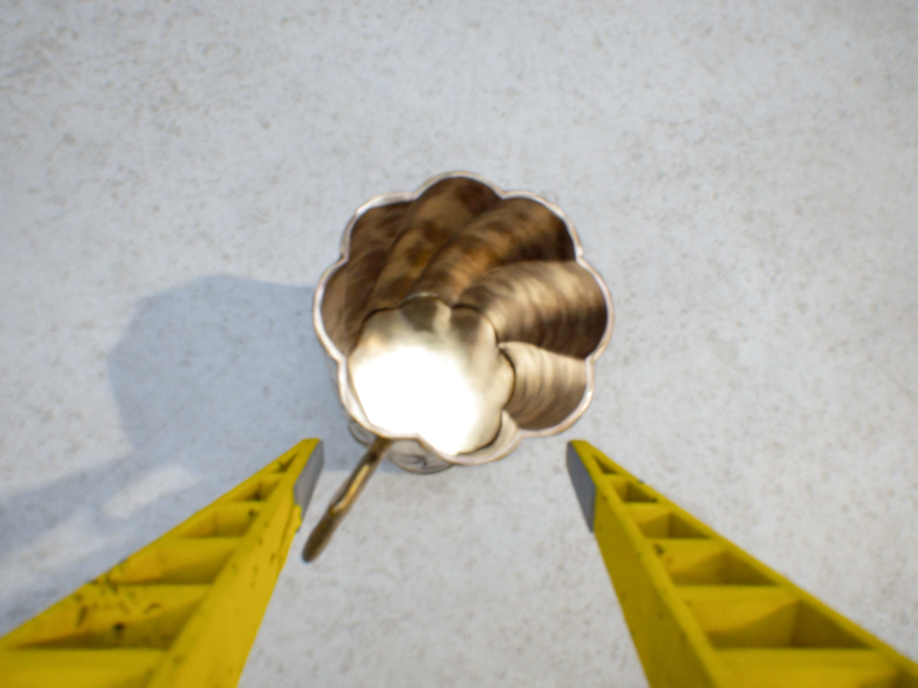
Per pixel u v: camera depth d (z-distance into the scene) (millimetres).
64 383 241
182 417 244
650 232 287
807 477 271
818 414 278
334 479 246
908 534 272
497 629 242
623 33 308
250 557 106
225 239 261
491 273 216
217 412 246
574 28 305
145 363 246
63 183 257
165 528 235
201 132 269
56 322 245
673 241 287
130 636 94
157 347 248
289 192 269
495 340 266
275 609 234
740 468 268
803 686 80
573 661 243
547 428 156
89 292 249
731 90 309
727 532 262
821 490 271
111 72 270
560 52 301
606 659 245
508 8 302
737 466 268
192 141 268
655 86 304
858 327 290
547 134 291
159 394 245
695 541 111
